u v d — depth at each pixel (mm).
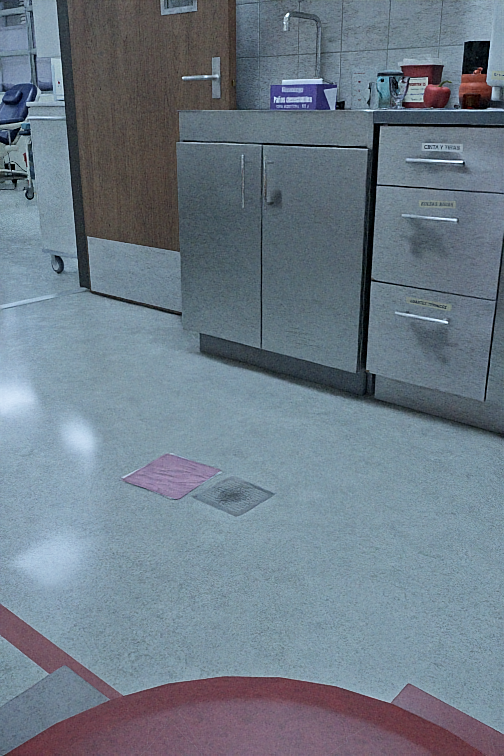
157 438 2122
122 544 1604
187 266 2711
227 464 1966
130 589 1453
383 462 1976
